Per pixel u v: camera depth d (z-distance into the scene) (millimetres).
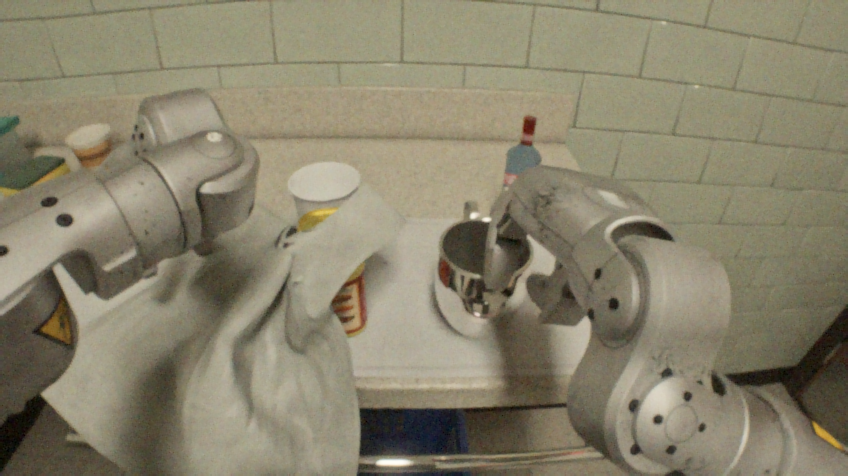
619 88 735
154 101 247
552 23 666
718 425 161
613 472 1175
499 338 433
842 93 734
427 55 694
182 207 220
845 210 920
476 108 738
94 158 637
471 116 747
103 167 312
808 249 994
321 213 446
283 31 657
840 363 1174
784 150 814
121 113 703
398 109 734
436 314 455
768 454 166
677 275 166
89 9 603
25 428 1121
